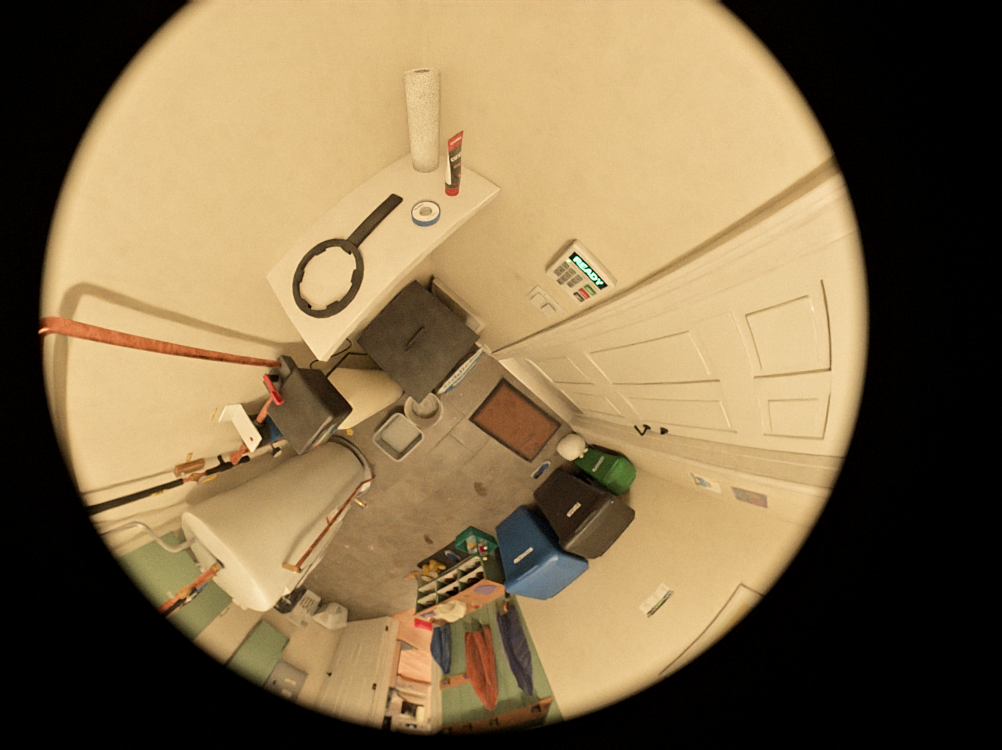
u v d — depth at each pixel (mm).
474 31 130
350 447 1603
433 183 427
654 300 318
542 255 534
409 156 448
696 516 387
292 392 472
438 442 1675
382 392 1046
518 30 106
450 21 121
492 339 1506
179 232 127
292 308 352
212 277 230
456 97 281
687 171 126
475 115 303
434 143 357
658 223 223
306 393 476
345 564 1207
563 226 406
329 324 351
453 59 197
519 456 1652
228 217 201
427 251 402
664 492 751
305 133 216
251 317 384
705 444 423
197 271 192
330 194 375
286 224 331
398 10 94
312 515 668
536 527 1111
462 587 989
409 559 1319
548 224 435
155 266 106
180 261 150
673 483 738
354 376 801
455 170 347
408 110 273
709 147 77
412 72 196
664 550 389
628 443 942
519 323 979
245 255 282
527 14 77
